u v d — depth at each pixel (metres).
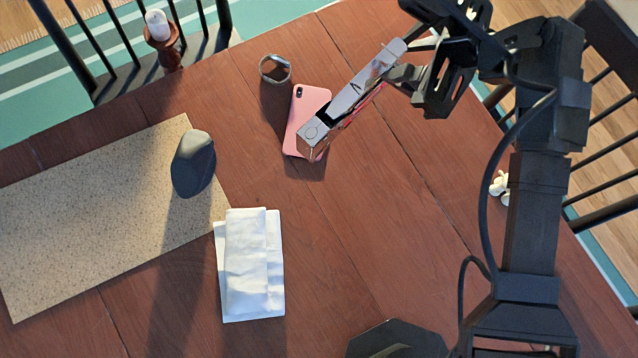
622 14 2.065
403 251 0.940
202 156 0.902
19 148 0.931
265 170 0.962
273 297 0.875
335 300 0.903
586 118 0.488
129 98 0.979
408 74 0.573
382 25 1.079
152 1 1.894
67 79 1.773
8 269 0.866
